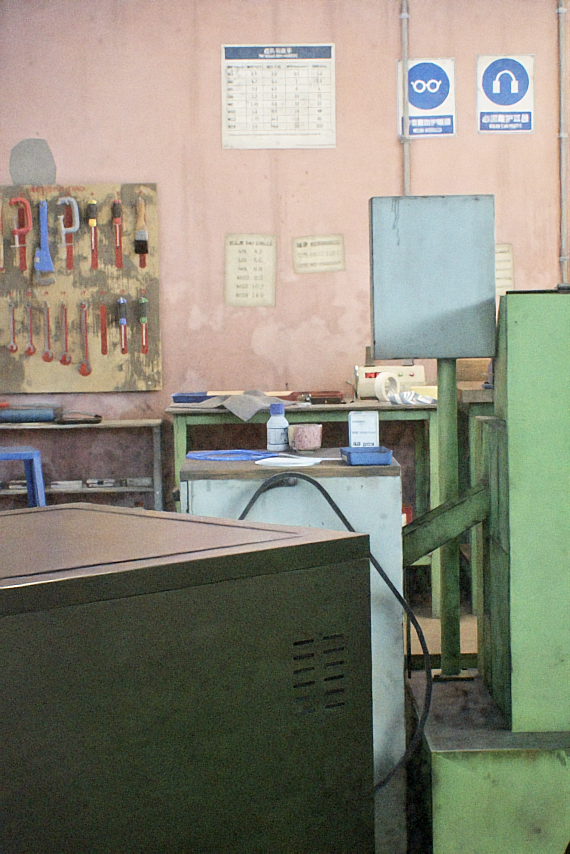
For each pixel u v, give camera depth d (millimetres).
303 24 7402
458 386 7052
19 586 2245
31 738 2266
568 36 7414
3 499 7527
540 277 7482
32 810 2271
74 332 7445
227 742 2489
